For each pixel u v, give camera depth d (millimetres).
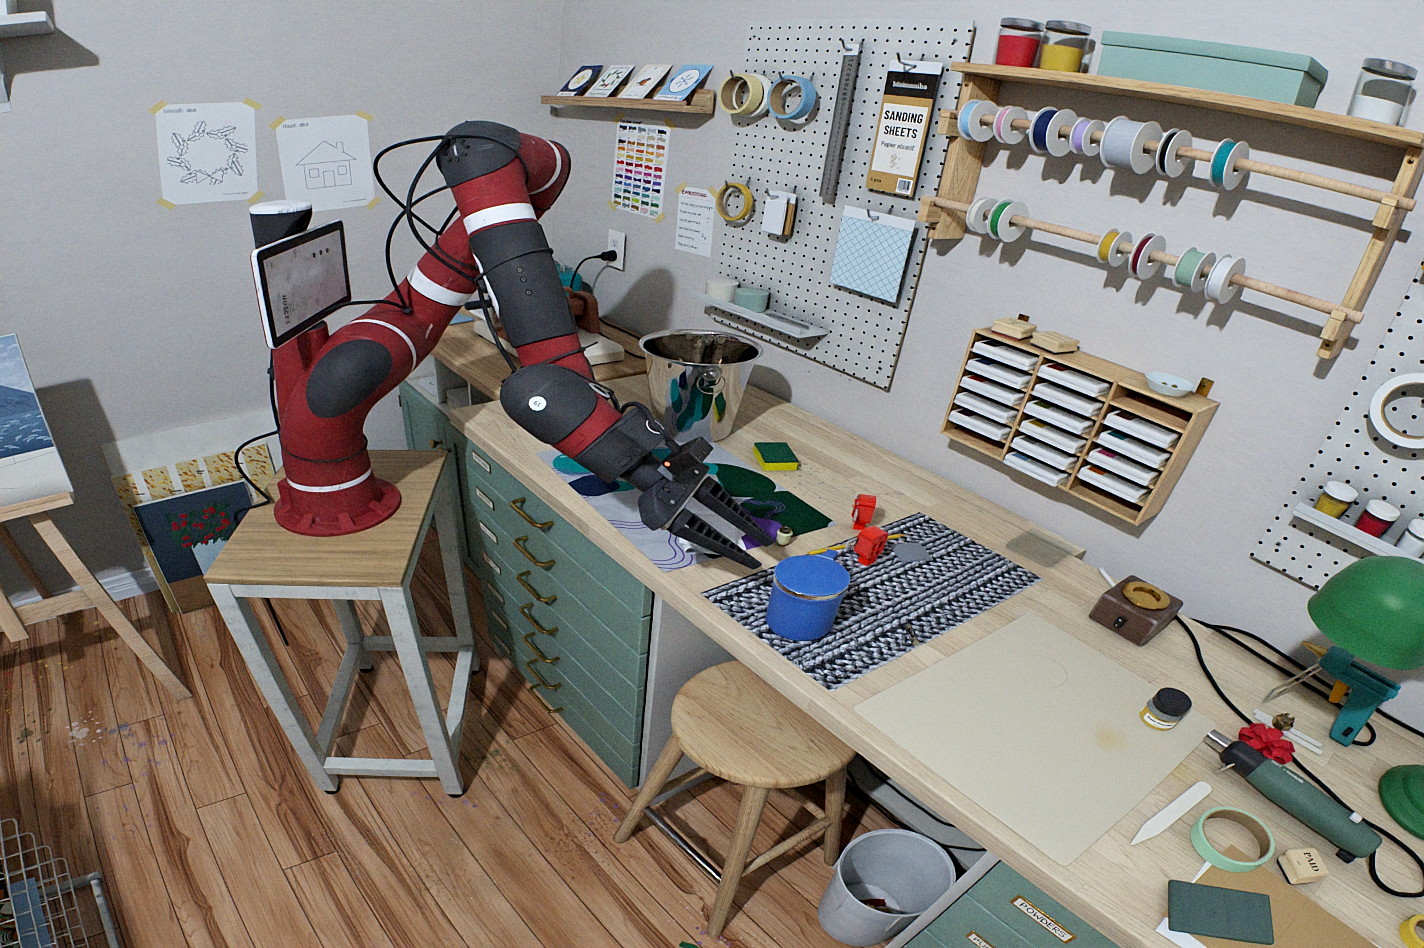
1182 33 761
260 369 1870
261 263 855
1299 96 641
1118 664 918
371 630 1980
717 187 1544
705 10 1354
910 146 1110
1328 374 808
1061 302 1069
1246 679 898
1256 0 673
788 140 1316
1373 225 630
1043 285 1081
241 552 1112
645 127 1642
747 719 1117
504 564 1554
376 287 1928
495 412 1457
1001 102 1000
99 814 1333
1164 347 971
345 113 1592
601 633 1282
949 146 1026
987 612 1007
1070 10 853
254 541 1141
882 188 1185
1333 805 648
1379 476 778
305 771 1536
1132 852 657
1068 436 1059
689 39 1423
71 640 1786
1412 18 556
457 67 1666
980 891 743
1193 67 704
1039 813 703
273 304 904
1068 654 932
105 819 1325
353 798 1490
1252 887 608
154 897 1189
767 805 1580
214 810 1402
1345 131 638
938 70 1014
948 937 817
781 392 1634
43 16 932
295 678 1788
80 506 1760
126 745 1513
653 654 1196
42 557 1759
